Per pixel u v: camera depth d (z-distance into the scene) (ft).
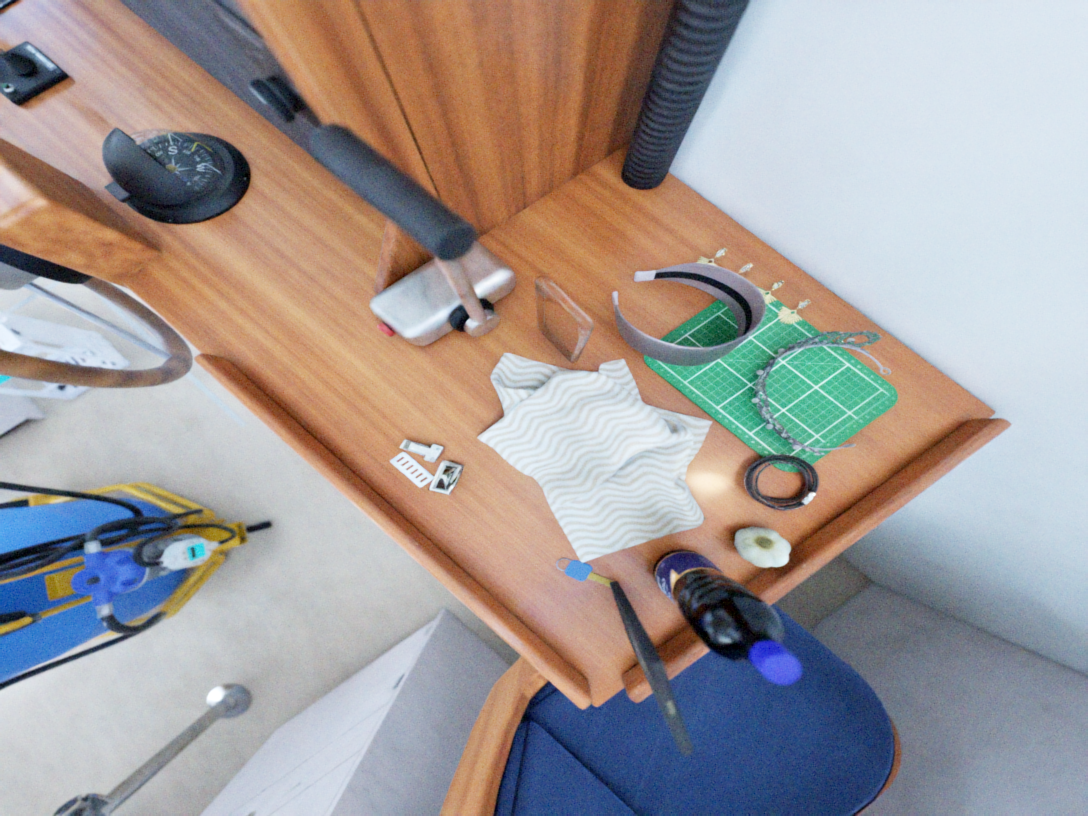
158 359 4.467
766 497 1.270
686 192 1.426
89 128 1.476
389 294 1.216
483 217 1.314
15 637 2.561
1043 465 1.385
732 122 1.140
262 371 1.356
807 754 2.174
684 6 0.839
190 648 4.082
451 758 2.607
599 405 1.213
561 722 2.203
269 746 3.470
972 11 0.687
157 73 1.503
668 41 0.922
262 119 1.475
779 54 0.929
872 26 0.786
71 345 4.006
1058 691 2.521
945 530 2.225
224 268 1.403
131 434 4.363
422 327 1.213
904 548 2.838
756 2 0.879
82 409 4.402
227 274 1.400
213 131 1.471
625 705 2.212
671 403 1.331
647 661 0.856
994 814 2.229
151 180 1.289
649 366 1.337
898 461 1.302
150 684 4.042
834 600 4.092
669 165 1.334
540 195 1.405
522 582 1.263
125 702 4.023
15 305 4.555
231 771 3.936
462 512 1.292
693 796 2.153
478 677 3.523
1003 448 1.446
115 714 4.009
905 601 3.701
